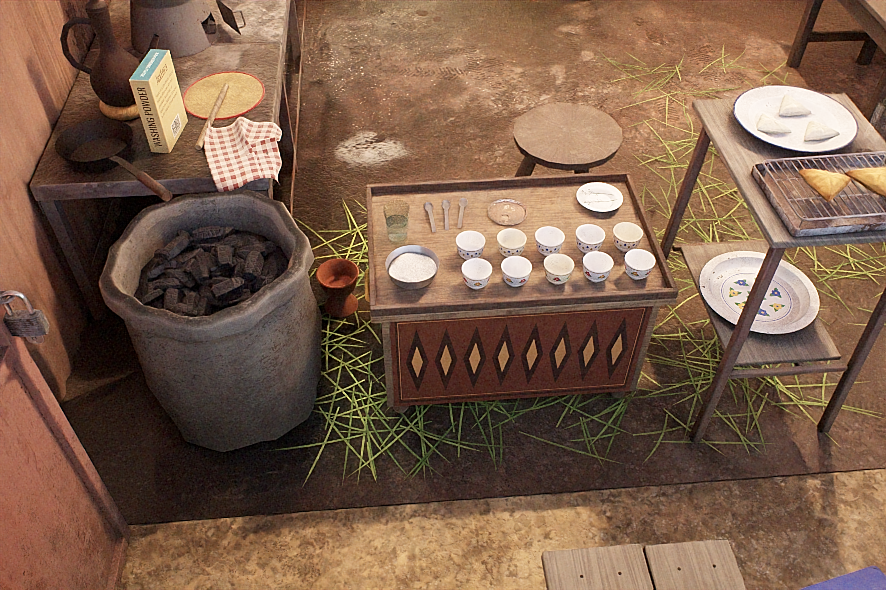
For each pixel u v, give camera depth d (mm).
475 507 1698
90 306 2038
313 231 2316
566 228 1756
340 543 1640
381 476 1750
